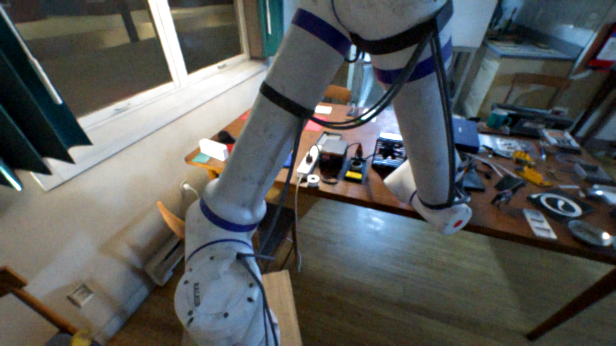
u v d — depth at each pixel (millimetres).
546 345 1244
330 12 382
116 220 1183
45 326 987
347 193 1046
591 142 2463
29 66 745
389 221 1907
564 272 1561
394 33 309
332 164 1174
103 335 1232
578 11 2427
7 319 869
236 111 1961
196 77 1708
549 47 2629
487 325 1319
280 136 476
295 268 1591
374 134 1465
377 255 1666
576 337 1272
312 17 394
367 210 2002
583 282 1508
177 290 448
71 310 1069
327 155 1154
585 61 2267
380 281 1518
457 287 1486
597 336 1275
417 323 1328
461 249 1701
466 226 921
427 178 544
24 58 731
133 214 1264
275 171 529
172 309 1391
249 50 2249
